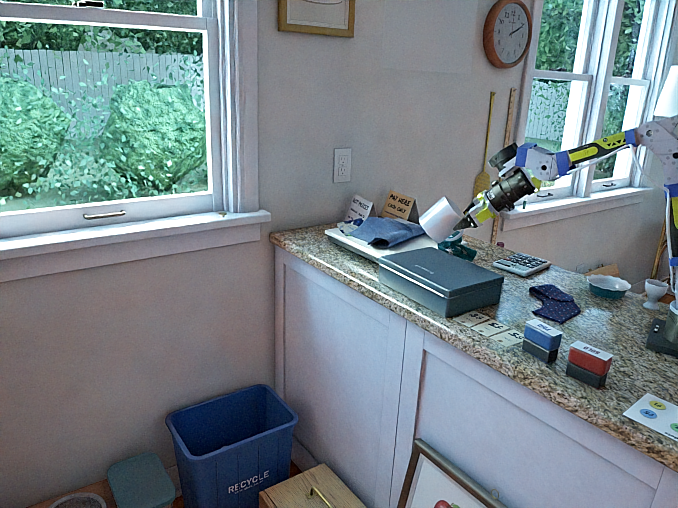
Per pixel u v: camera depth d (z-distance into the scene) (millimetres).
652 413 812
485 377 1043
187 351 1645
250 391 1777
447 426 1171
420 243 1501
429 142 1999
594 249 3043
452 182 2141
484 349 1006
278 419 1735
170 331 1590
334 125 1723
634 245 3361
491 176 2279
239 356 1769
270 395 1764
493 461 1070
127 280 1465
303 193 1729
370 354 1377
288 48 1546
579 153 1045
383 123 1841
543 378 908
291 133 1637
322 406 1642
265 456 1595
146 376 1585
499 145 2251
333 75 1664
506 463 1041
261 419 1826
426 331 1168
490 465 1079
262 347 1815
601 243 3074
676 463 728
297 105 1620
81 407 1491
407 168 1971
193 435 1685
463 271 1217
